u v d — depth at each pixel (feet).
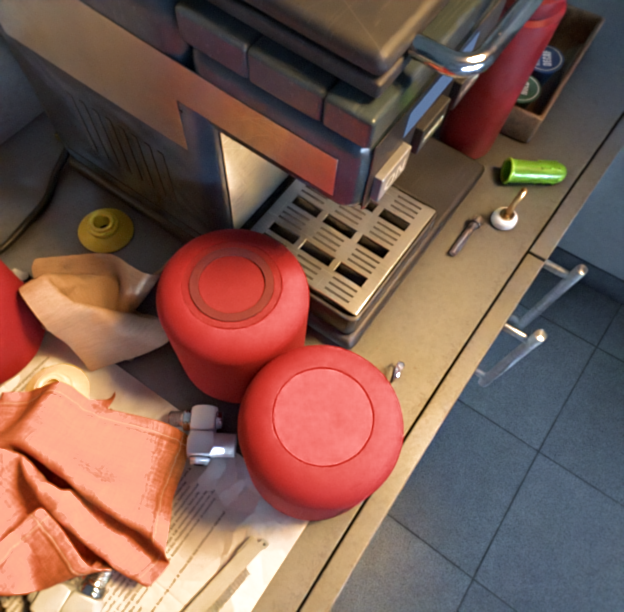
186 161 1.280
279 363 1.153
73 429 1.400
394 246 1.559
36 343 1.517
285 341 1.208
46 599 1.292
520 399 4.601
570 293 5.023
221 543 1.406
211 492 1.453
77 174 1.842
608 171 4.096
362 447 1.077
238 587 1.369
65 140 1.647
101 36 1.092
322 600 1.372
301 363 1.143
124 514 1.269
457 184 1.805
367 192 1.014
